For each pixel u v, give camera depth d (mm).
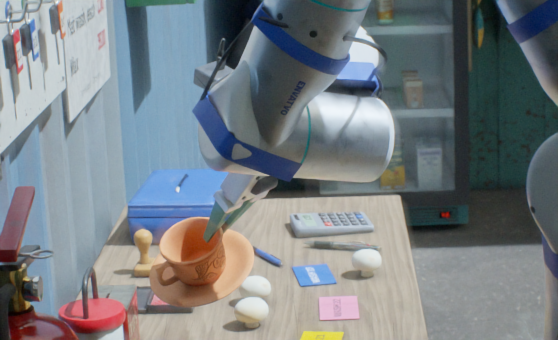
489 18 5361
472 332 3966
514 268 4522
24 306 1368
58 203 2138
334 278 2161
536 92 5425
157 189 2451
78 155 2315
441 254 4716
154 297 2075
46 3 1804
